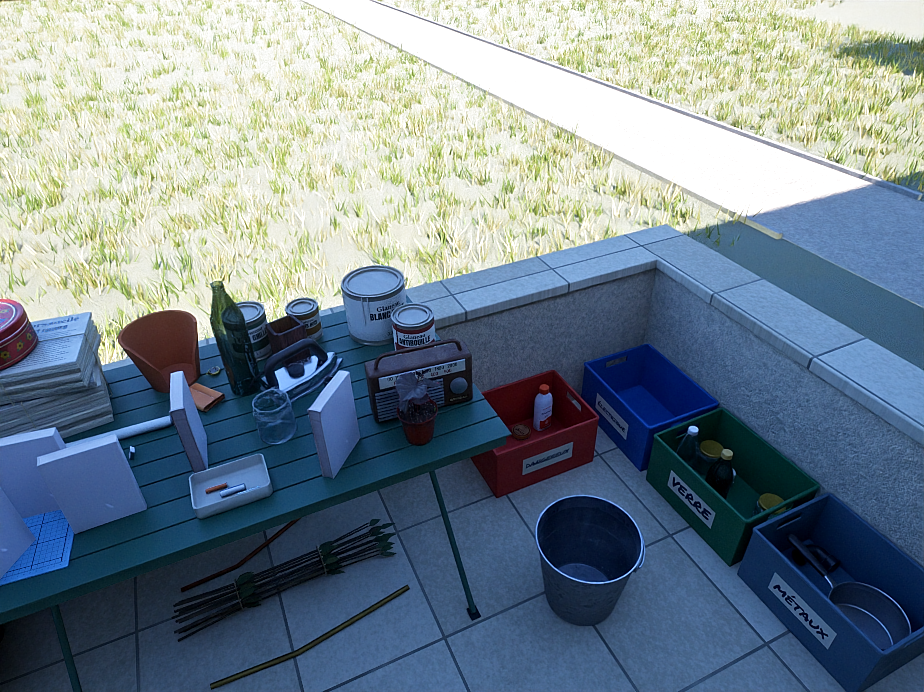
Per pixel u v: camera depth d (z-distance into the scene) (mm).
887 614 1720
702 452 2168
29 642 1782
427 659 1711
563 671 1675
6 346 1290
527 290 2151
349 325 1696
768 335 1921
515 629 1774
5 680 1695
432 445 1372
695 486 1959
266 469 1280
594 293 2286
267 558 1988
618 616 1797
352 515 2118
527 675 1669
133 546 1176
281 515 1231
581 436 2175
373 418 1448
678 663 1684
